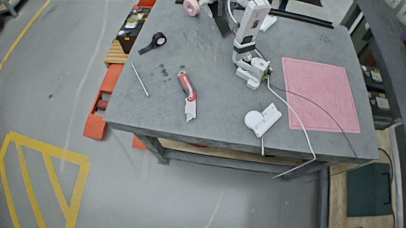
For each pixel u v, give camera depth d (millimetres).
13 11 1938
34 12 2033
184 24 733
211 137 543
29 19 1970
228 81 622
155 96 595
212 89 608
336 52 698
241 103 589
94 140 1307
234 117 570
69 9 1987
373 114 980
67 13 1953
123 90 603
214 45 686
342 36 745
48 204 1087
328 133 551
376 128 1131
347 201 946
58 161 1226
